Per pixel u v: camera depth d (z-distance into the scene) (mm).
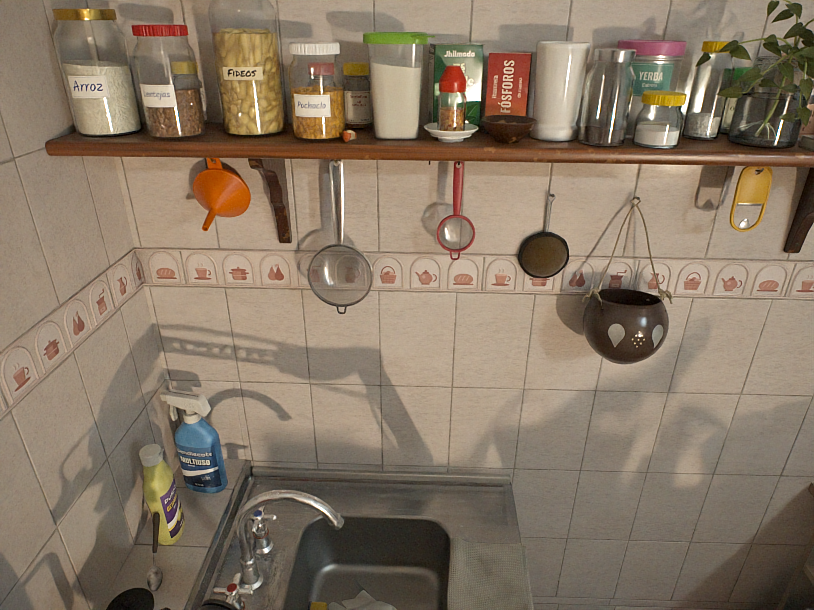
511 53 831
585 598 1511
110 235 1001
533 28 889
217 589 971
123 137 850
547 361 1171
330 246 999
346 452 1303
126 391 1067
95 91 812
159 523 1058
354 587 1240
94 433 966
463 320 1134
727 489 1316
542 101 828
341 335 1160
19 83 769
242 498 1262
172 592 1016
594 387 1197
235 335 1168
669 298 1024
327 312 1136
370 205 1031
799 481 1298
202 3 888
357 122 908
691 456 1274
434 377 1199
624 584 1480
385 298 1117
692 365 1164
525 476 1318
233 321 1153
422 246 1064
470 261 1074
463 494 1286
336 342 1168
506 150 803
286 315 1143
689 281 1078
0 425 749
